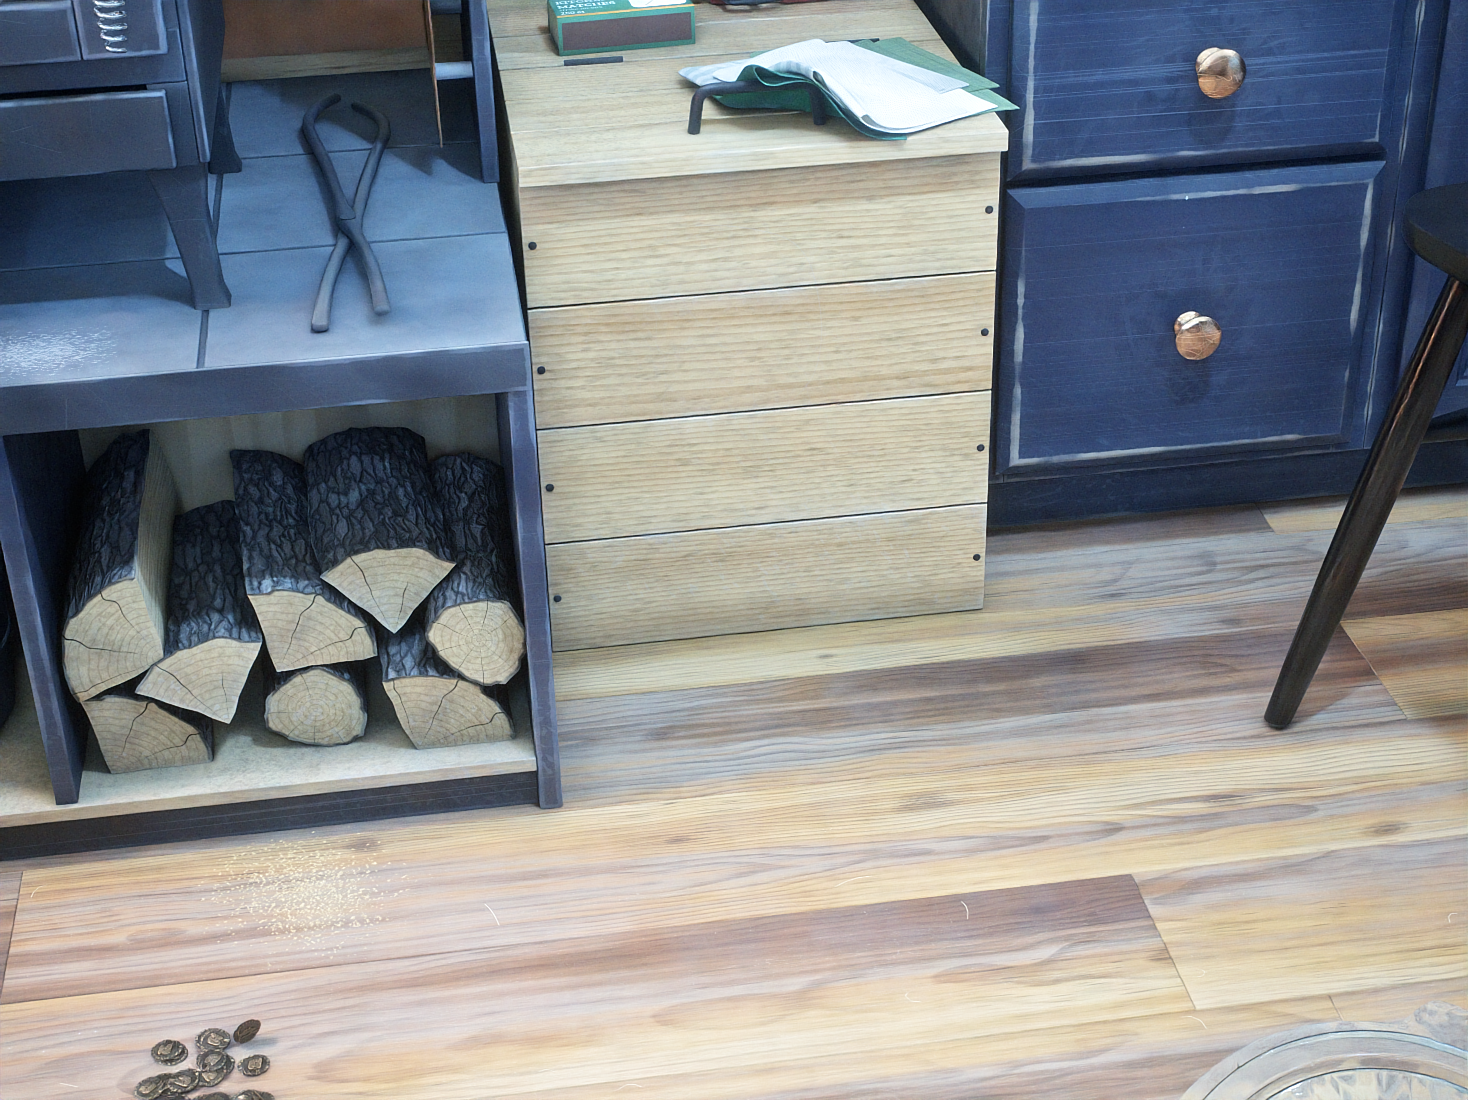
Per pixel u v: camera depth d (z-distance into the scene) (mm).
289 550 1772
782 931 1680
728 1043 1580
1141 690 1937
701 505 1952
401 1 2045
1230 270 2006
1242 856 1744
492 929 1688
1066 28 1872
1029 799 1810
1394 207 2024
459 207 1821
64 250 1762
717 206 1819
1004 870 1735
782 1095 1537
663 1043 1582
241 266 1729
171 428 1926
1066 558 2123
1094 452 2077
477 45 1804
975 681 1953
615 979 1639
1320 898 1700
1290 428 2097
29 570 1641
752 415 1916
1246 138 1946
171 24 1555
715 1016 1604
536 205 1795
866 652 1994
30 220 1814
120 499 1785
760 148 1779
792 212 1831
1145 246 1982
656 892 1721
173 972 1654
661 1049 1577
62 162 1579
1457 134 1975
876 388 1922
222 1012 1617
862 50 1947
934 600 2036
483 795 1806
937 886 1721
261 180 1878
